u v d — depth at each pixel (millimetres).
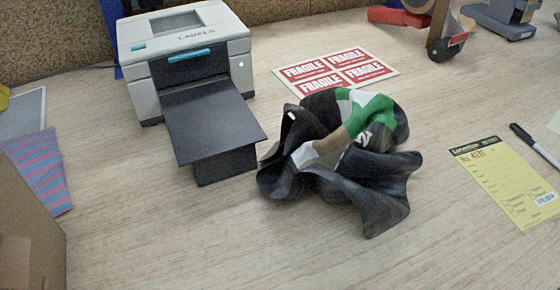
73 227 378
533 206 390
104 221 386
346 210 397
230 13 541
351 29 775
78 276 331
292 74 618
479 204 397
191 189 424
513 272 327
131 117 537
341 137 401
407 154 392
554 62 675
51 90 610
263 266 345
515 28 735
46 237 313
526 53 703
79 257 348
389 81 605
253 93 561
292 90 580
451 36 661
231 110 459
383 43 721
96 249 357
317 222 385
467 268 335
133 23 527
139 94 473
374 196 341
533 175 428
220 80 516
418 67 644
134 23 527
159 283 330
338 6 862
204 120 444
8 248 230
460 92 580
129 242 365
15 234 255
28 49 603
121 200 410
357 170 378
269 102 560
